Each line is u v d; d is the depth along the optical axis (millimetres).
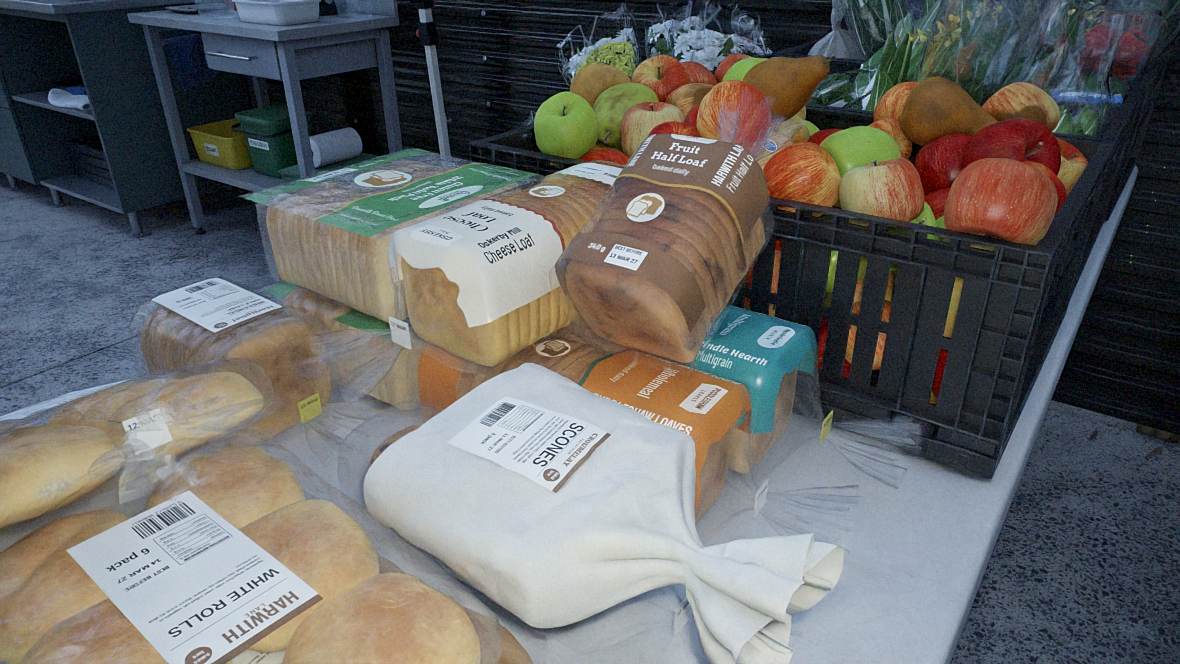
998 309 626
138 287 2872
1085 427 2054
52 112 3583
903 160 674
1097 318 2605
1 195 3838
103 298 2790
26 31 3428
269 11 2607
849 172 688
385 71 2907
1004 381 635
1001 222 590
